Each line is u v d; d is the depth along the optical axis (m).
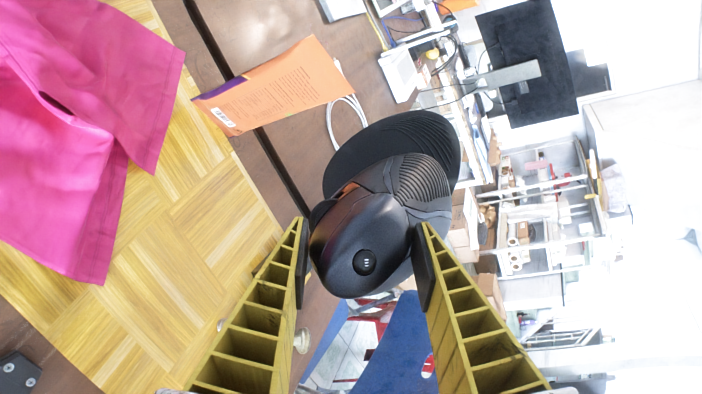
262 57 0.570
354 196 0.149
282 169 0.580
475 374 0.088
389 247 0.132
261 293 0.114
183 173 0.415
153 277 0.359
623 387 3.842
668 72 3.936
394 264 0.133
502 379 0.095
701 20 3.470
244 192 0.494
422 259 0.133
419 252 0.138
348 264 0.124
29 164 0.260
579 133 4.971
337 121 0.733
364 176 0.165
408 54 1.088
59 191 0.282
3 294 0.229
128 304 0.328
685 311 4.149
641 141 3.442
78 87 0.291
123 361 0.307
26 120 0.258
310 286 0.577
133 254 0.344
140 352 0.326
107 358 0.294
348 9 0.834
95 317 0.294
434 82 3.452
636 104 4.055
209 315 0.409
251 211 0.499
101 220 0.318
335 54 0.775
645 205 3.794
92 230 0.307
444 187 0.182
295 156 0.602
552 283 3.781
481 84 2.366
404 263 0.173
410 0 1.381
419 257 0.138
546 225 3.928
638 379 3.811
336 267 0.123
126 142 0.338
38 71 0.247
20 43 0.235
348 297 0.124
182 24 0.439
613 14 3.866
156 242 0.370
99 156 0.304
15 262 0.241
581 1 3.954
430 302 0.125
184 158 0.419
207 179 0.444
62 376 0.254
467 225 3.539
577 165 5.048
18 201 0.249
